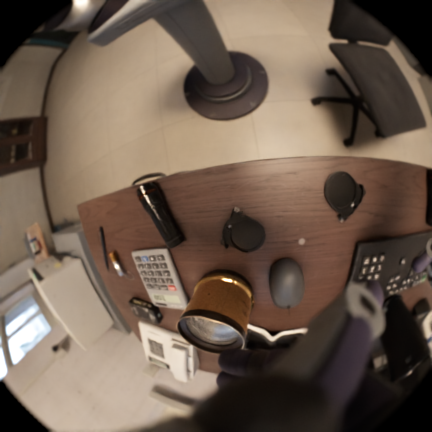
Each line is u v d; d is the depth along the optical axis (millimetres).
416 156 403
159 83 846
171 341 364
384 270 165
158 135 984
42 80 915
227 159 916
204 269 283
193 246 274
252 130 818
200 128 896
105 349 550
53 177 1630
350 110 566
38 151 1373
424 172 91
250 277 261
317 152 742
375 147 577
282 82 653
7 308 571
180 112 891
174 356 339
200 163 970
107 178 1240
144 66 810
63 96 1133
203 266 282
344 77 480
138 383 397
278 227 222
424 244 112
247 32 540
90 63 872
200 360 426
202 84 674
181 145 965
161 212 242
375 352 209
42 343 412
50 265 471
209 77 585
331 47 214
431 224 91
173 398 347
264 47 573
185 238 274
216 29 275
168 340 380
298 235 216
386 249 157
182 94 843
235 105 753
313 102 617
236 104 749
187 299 312
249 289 238
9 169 903
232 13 461
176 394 366
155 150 1027
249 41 576
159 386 397
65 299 414
